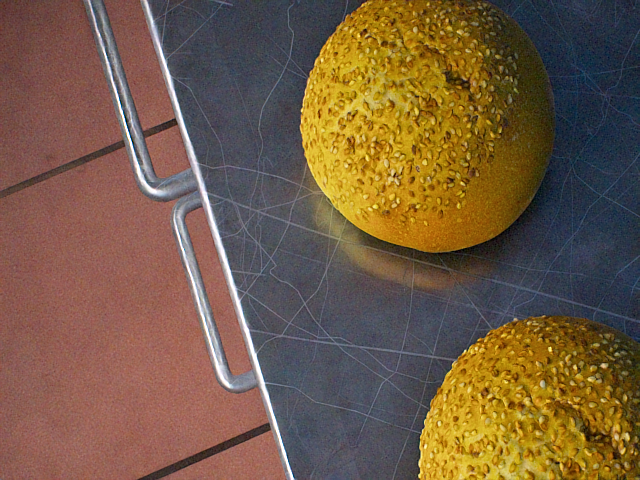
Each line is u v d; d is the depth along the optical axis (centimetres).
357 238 44.7
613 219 44.3
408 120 41.9
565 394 38.8
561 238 44.2
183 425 139.0
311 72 44.4
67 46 153.4
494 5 44.6
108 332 142.6
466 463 38.9
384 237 43.3
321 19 47.3
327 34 47.1
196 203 116.6
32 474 138.5
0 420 140.5
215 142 46.1
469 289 43.9
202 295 113.8
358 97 42.4
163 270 144.3
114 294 143.9
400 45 42.6
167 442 138.6
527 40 43.9
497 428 38.7
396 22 43.0
